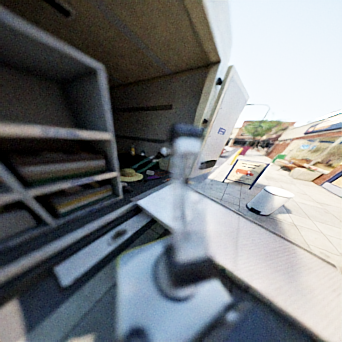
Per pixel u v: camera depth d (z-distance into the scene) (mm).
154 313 339
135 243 963
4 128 326
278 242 984
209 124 1121
